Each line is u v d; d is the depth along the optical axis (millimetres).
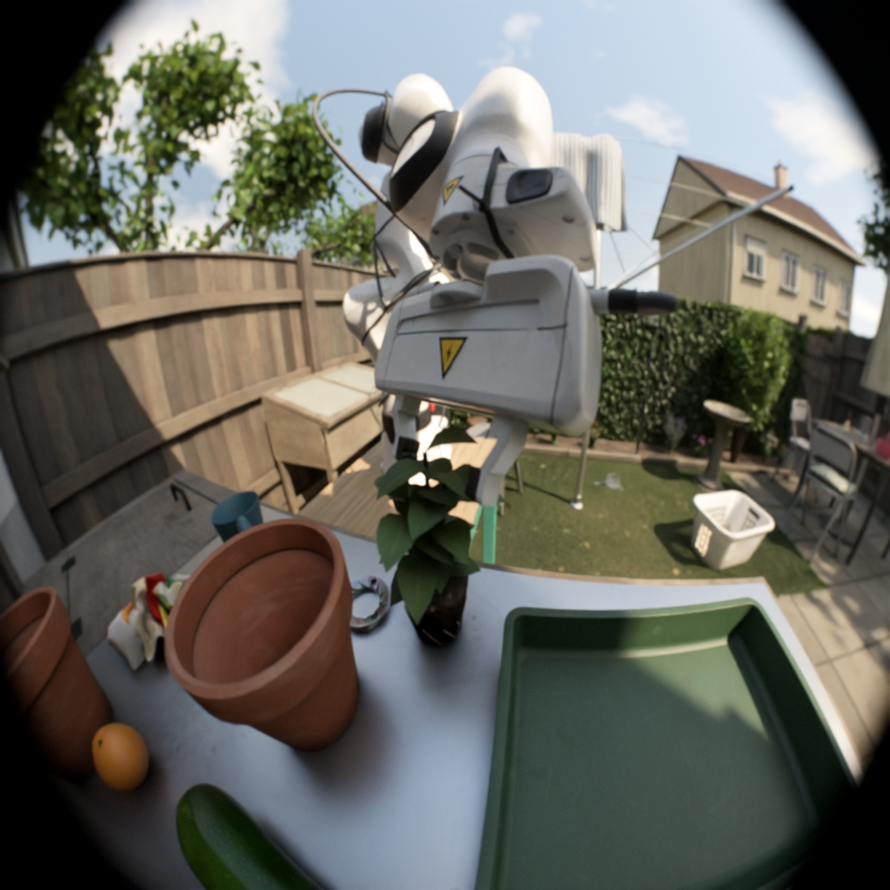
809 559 862
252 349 1409
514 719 166
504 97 135
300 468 1921
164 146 1471
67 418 420
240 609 163
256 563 183
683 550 1321
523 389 129
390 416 559
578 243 134
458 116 163
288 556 195
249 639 164
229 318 1212
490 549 901
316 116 210
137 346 712
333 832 99
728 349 1913
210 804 67
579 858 80
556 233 133
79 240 1260
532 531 1684
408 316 211
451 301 172
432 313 190
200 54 1253
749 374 1641
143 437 769
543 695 180
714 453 1758
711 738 108
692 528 1468
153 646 164
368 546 353
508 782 127
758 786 62
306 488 1984
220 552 157
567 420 115
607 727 147
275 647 186
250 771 116
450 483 164
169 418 920
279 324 1597
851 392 1234
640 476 2122
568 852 85
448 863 90
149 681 138
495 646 228
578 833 93
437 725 170
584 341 108
